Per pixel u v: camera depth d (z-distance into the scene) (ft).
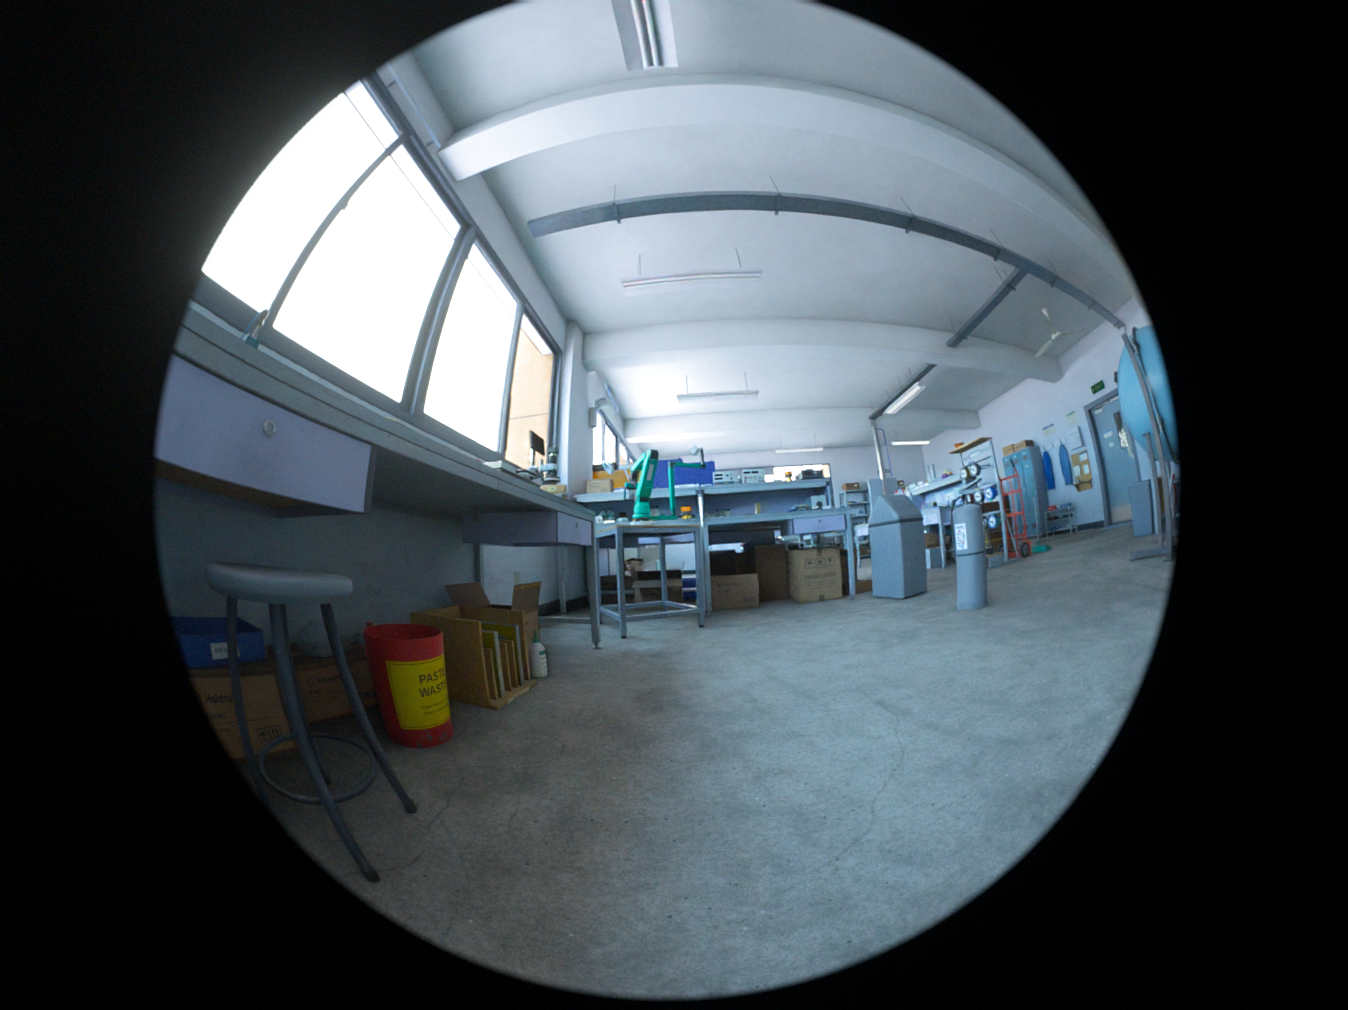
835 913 0.505
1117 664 0.829
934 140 3.030
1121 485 6.981
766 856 1.030
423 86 2.096
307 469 1.146
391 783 1.065
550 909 0.643
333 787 0.895
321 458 1.245
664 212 6.891
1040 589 4.211
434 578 5.122
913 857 0.664
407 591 4.404
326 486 1.281
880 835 0.935
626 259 9.494
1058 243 4.210
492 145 3.947
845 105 3.053
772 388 19.074
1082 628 1.883
